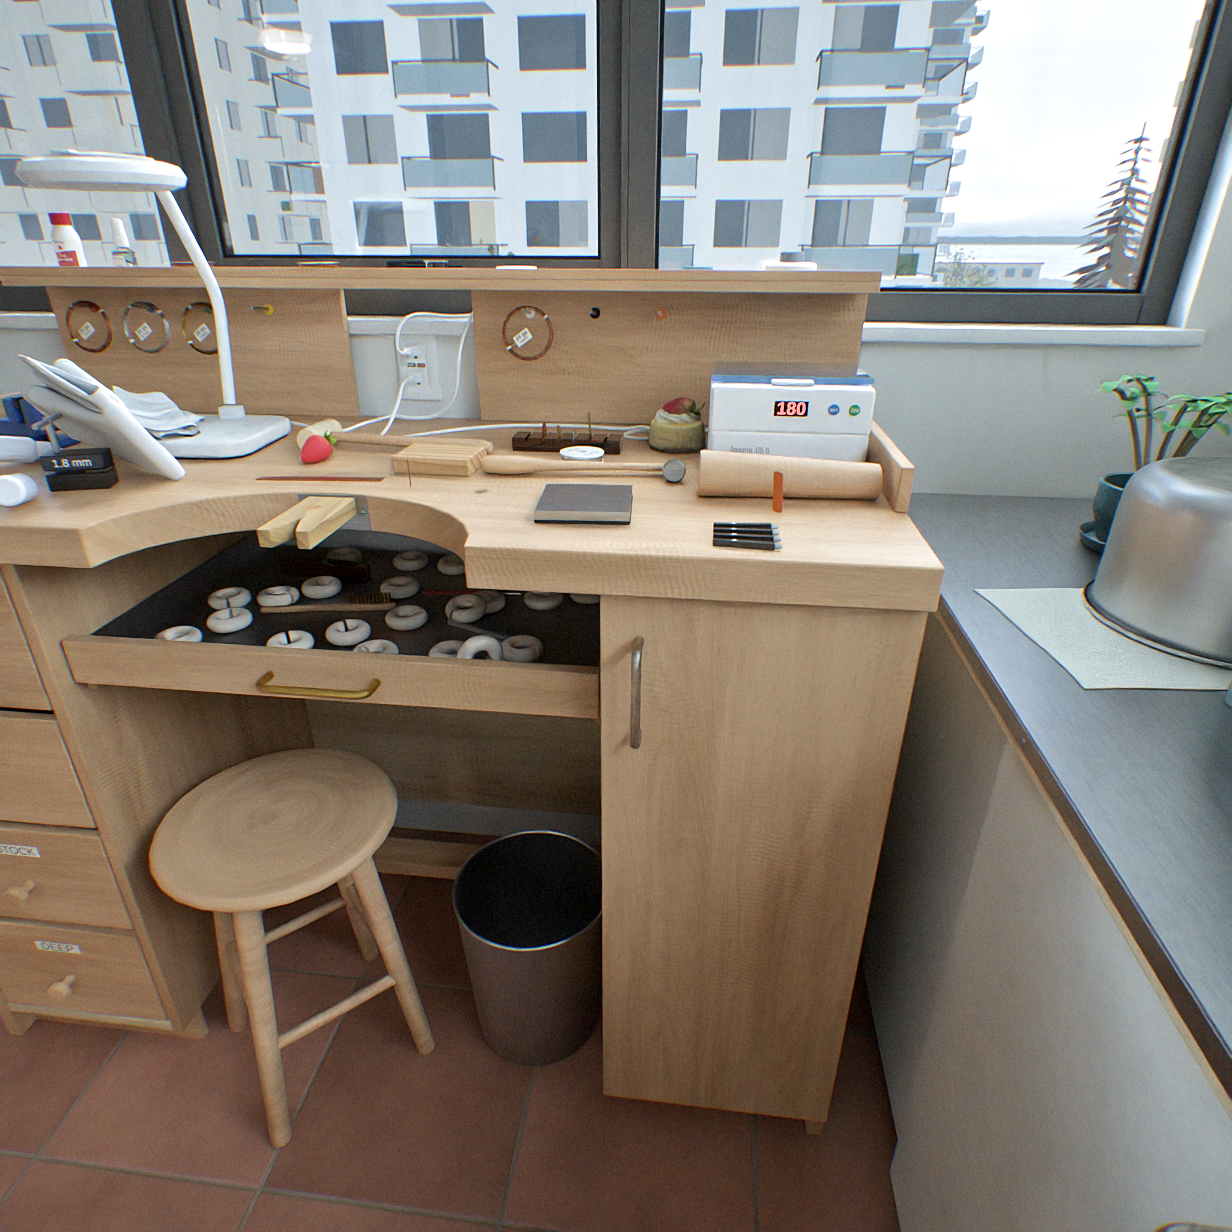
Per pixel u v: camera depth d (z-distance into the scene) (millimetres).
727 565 710
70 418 911
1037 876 626
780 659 762
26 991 1191
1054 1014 585
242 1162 1075
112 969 1141
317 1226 1005
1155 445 1177
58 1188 1045
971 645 770
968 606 848
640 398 1201
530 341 1184
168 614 1086
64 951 1136
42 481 929
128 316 1244
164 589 1076
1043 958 608
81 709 955
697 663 776
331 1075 1187
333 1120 1126
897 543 742
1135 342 1101
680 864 893
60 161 792
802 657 758
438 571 1240
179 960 1168
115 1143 1097
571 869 1287
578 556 724
